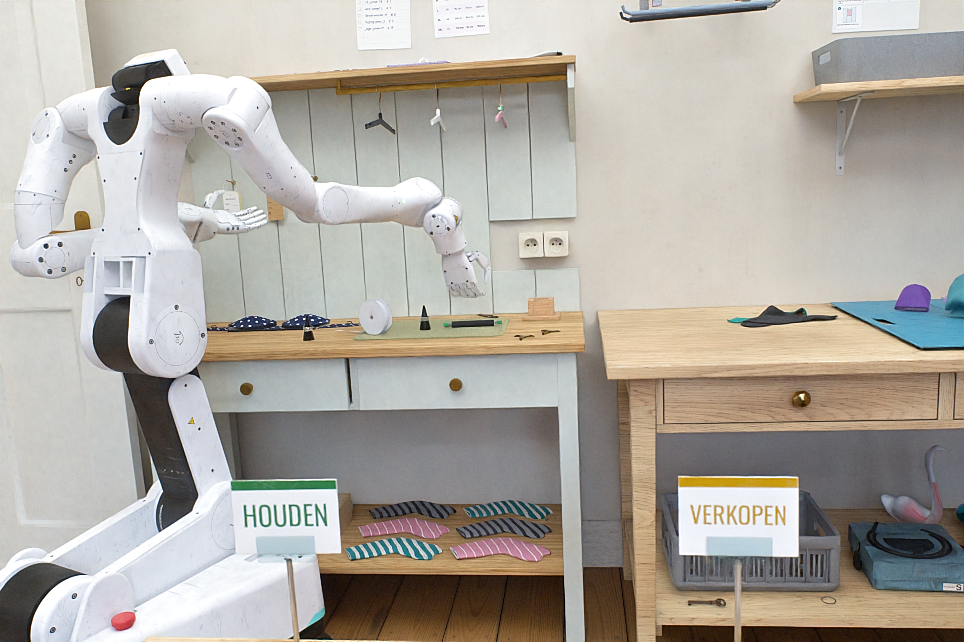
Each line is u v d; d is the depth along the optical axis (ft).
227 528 5.553
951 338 5.256
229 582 5.146
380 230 7.393
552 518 7.301
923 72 6.045
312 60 7.252
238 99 4.783
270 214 7.433
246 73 7.338
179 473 5.478
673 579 5.899
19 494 7.278
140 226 5.013
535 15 6.973
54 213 5.381
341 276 7.509
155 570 5.049
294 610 1.827
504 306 7.385
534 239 7.198
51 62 6.503
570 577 6.321
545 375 6.074
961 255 6.917
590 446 7.574
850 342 5.457
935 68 6.032
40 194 5.308
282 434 7.901
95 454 7.062
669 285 7.238
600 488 7.633
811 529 6.344
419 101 7.156
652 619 5.556
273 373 6.315
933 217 6.890
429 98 7.142
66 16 6.418
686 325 6.374
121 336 5.017
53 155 5.356
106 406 6.965
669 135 7.018
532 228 7.288
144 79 5.047
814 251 7.048
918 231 6.923
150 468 8.125
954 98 6.712
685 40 6.871
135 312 4.959
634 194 7.137
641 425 5.314
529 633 6.641
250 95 4.828
